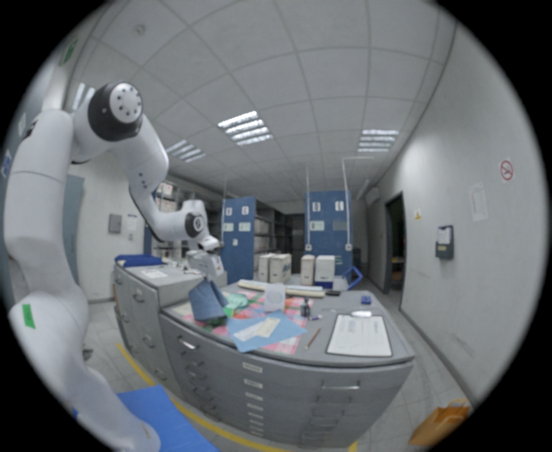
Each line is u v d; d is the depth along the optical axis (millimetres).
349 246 2157
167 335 545
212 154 2469
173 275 859
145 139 227
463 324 448
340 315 630
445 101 538
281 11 365
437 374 372
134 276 766
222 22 430
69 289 84
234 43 647
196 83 1014
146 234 2482
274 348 421
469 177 573
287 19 434
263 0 267
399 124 1328
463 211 709
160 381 599
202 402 448
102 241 1690
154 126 1500
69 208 1016
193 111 1406
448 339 554
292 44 667
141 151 230
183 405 484
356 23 346
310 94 1222
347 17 317
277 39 627
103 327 950
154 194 2501
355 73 847
